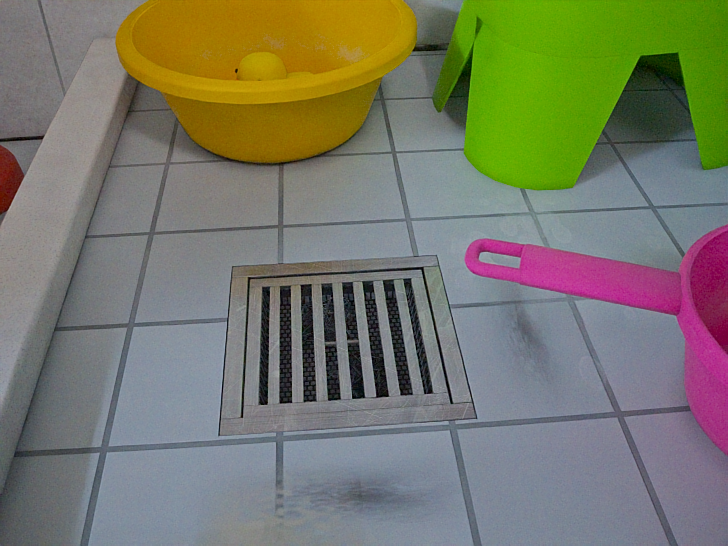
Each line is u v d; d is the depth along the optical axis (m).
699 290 0.424
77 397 0.437
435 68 0.776
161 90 0.550
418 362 0.461
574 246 0.545
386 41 0.658
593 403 0.432
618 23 0.536
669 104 0.716
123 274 0.523
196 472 0.397
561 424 0.420
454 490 0.388
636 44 0.550
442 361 0.463
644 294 0.382
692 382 0.401
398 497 0.385
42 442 0.412
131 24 0.621
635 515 0.375
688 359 0.401
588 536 0.366
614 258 0.534
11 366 0.416
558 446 0.409
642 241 0.549
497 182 0.610
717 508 0.377
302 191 0.602
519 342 0.470
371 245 0.547
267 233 0.559
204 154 0.647
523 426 0.419
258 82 0.533
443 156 0.642
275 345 0.472
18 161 0.809
